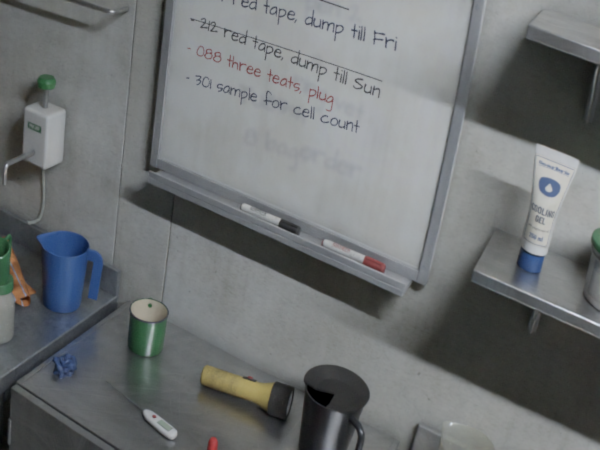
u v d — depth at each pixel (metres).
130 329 1.855
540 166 1.278
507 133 1.401
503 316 1.478
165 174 1.854
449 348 1.563
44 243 1.979
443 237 1.523
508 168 1.414
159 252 1.957
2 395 1.790
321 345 1.745
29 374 1.761
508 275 1.298
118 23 1.875
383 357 1.659
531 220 1.293
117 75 1.911
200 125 1.788
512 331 1.472
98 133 1.986
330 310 1.713
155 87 1.855
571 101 1.314
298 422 1.707
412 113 1.492
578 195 1.340
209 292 1.895
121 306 2.018
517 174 1.405
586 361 1.388
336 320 1.709
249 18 1.656
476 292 1.503
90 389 1.740
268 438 1.657
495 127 1.413
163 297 1.981
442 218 1.508
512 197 1.420
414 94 1.481
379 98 1.526
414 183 1.521
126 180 1.967
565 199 1.357
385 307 1.632
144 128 1.900
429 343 1.588
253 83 1.686
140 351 1.849
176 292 1.954
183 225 1.897
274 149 1.691
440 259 1.536
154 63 1.842
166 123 1.841
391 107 1.515
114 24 1.883
